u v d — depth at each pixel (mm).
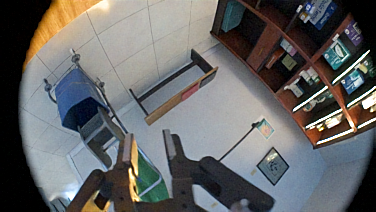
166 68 2023
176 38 1661
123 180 89
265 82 1777
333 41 798
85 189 76
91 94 841
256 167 1852
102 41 1006
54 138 1230
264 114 2108
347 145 1407
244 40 1985
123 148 123
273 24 1194
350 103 960
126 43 1220
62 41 704
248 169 1837
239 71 2302
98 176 88
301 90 1637
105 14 835
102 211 81
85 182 81
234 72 2285
